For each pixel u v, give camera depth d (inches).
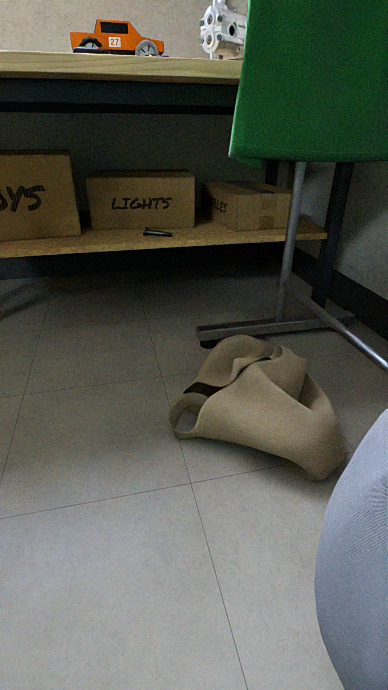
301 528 20.57
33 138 46.71
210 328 37.12
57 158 34.33
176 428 27.49
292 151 22.83
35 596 17.42
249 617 16.74
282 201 40.38
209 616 16.77
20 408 29.33
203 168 53.28
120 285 52.81
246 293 50.49
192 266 60.42
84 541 19.83
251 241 39.04
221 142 52.05
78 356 36.15
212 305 46.94
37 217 36.28
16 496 22.24
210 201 45.87
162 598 17.41
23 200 35.17
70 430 27.22
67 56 24.87
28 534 20.14
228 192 40.44
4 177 33.78
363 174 40.26
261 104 20.99
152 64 26.19
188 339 39.24
